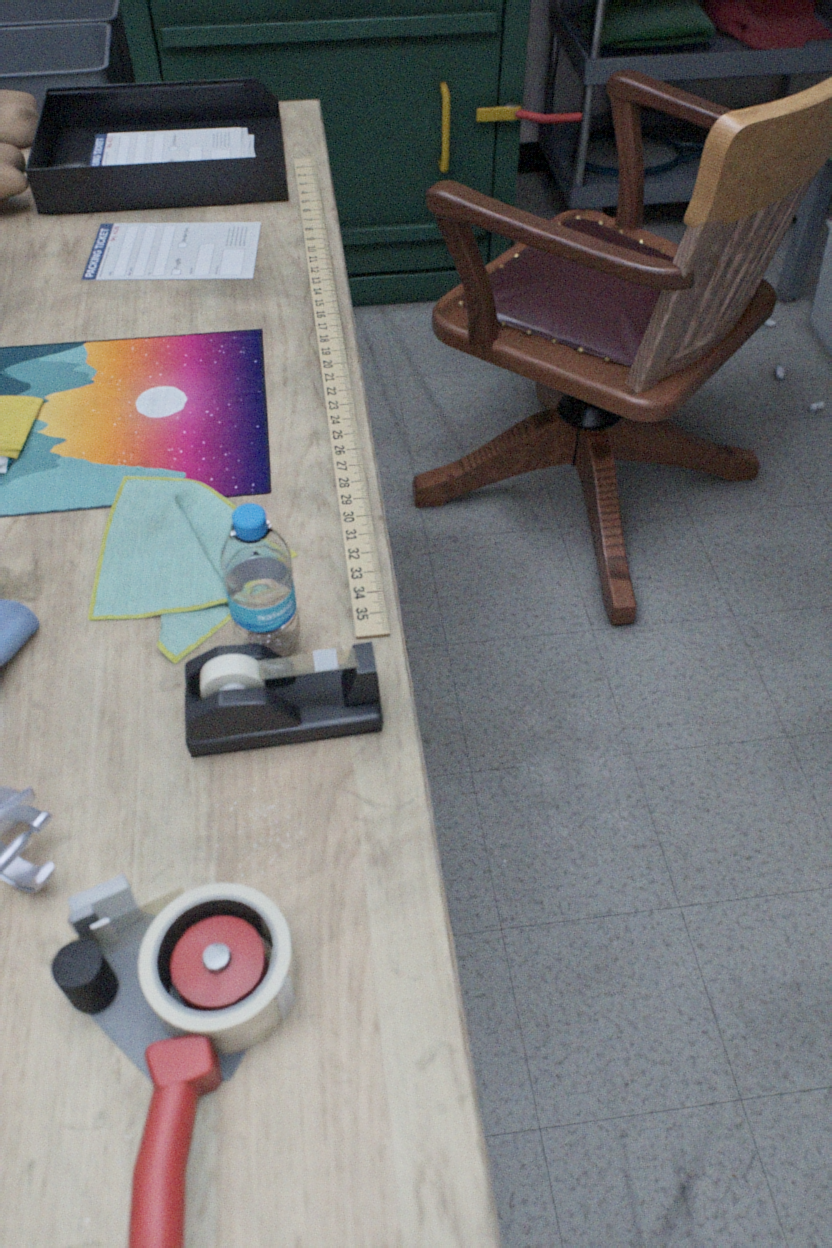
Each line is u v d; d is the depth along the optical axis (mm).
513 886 1700
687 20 2702
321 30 2259
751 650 2033
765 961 1618
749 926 1656
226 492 1010
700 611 2100
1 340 1179
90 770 800
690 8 2750
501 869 1720
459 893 1692
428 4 2270
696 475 2375
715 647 2037
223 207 1383
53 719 832
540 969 1608
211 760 807
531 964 1614
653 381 1755
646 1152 1438
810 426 2493
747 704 1946
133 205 1368
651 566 2183
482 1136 629
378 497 1008
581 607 2106
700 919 1664
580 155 2832
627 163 2045
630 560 2194
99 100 1500
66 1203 605
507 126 2497
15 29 2524
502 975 1602
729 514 2289
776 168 1449
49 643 884
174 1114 599
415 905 728
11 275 1270
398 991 687
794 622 2081
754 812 1793
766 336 2742
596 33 2591
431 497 2280
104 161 1439
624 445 2229
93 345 1172
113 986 673
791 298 2838
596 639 2050
